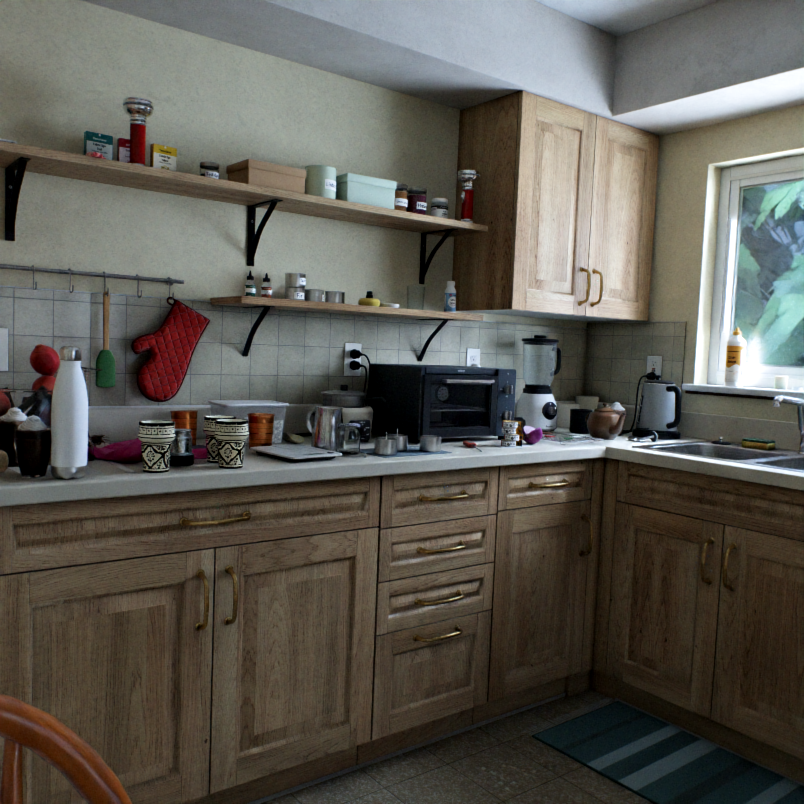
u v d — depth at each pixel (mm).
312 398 2694
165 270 2361
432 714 2345
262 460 2052
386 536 2186
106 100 2220
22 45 2081
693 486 2475
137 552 1763
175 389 2336
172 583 1819
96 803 599
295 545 2011
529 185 2791
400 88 2776
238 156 2472
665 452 2590
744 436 2940
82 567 1693
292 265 2618
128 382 2310
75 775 589
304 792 2142
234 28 2304
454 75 2623
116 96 2235
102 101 2214
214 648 1896
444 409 2623
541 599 2601
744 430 2940
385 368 2663
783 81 2554
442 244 3000
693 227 3123
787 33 2468
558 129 2866
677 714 2593
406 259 2902
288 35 2340
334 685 2121
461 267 2996
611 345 3432
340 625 2118
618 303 3144
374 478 2145
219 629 1900
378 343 2844
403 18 2384
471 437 2803
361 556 2140
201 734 1893
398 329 2893
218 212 2447
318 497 2050
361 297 2795
